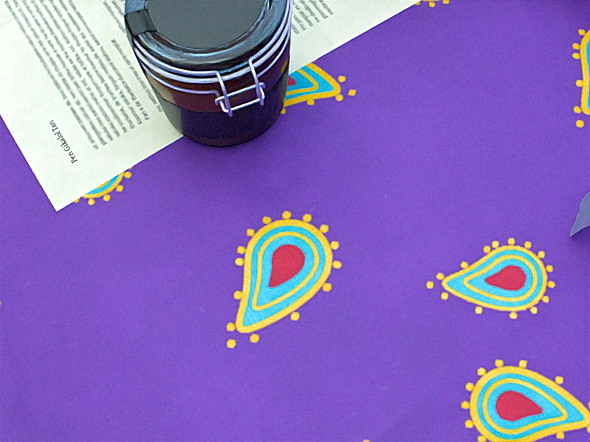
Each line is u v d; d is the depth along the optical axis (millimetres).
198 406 638
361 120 709
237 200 690
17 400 643
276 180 694
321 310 659
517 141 698
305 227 681
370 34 735
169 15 616
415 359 644
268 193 691
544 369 638
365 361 645
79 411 639
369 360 645
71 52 740
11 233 687
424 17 739
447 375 639
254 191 692
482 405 631
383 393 636
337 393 638
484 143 699
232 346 652
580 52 724
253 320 658
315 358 647
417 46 730
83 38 744
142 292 668
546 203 680
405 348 647
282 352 649
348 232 678
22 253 681
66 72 733
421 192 687
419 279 664
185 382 644
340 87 719
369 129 706
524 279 661
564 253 666
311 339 652
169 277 671
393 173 693
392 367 643
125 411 638
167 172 700
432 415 630
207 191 693
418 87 717
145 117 716
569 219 675
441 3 743
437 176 691
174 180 697
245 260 673
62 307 666
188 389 642
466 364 641
